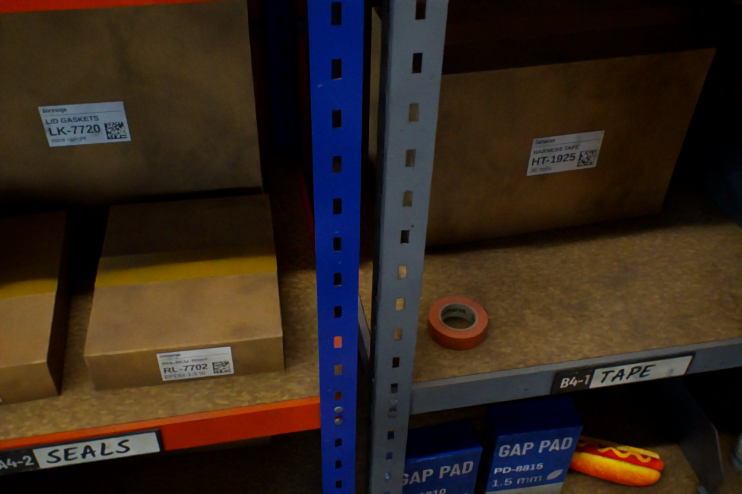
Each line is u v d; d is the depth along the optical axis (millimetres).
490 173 845
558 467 1016
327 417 727
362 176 1013
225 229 835
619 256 889
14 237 819
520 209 893
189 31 773
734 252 898
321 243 583
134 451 703
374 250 640
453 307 798
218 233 829
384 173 559
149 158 861
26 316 725
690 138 1019
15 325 715
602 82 802
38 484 1067
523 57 783
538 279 855
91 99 802
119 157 854
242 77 816
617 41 817
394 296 636
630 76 806
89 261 869
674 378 1122
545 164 856
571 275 861
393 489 834
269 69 962
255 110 844
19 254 797
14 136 815
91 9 741
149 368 710
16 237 819
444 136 798
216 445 1107
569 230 927
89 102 804
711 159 978
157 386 726
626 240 913
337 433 747
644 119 850
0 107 791
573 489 1072
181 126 842
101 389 719
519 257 885
